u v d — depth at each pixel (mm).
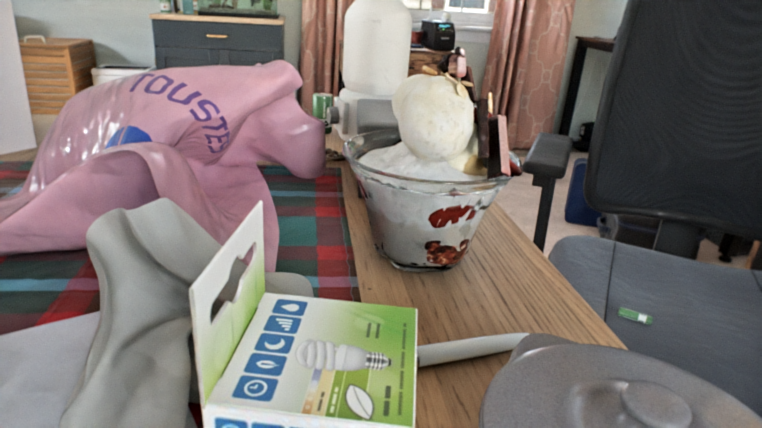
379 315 143
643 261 1002
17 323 271
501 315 307
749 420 165
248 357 124
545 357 190
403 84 335
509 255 380
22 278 311
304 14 2905
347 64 605
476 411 235
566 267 934
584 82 3402
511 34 3098
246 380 116
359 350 128
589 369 184
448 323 297
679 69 948
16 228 292
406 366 124
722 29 916
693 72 944
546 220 1069
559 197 2652
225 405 109
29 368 240
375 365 124
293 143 487
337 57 2994
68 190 289
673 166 978
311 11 2887
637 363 190
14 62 509
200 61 2728
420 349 256
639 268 982
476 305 316
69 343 258
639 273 968
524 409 165
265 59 2756
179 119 374
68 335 264
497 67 3185
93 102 415
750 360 732
